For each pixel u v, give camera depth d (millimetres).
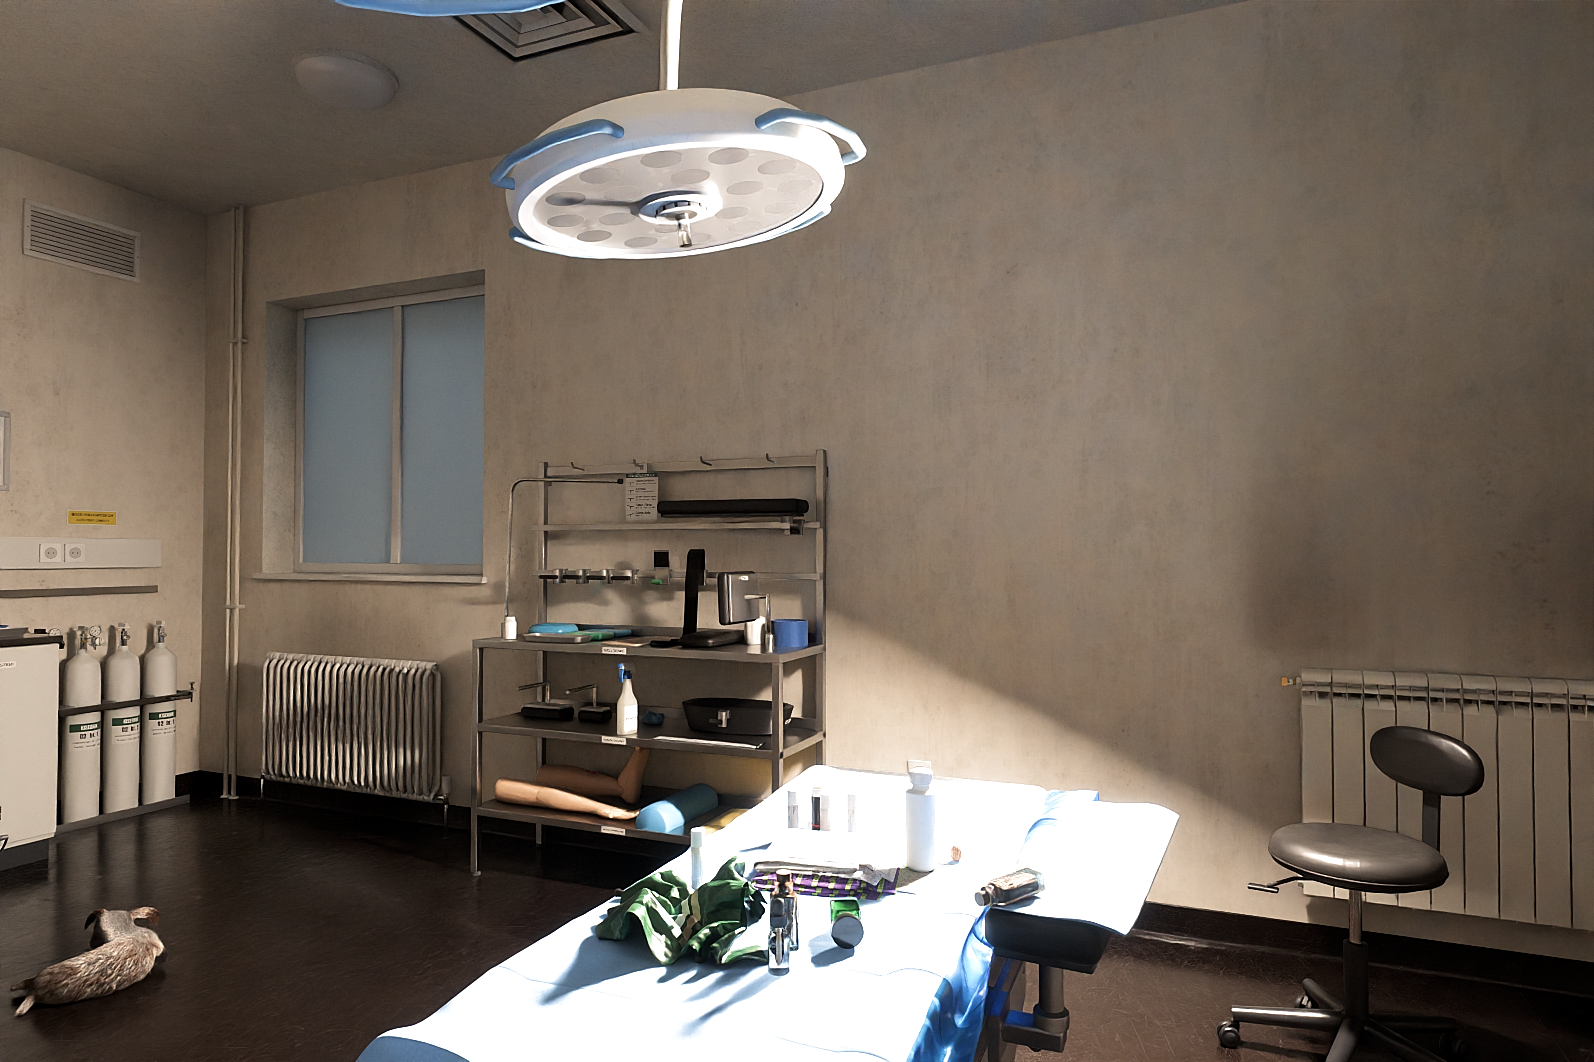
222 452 4927
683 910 1245
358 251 4572
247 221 4886
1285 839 2317
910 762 3429
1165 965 2865
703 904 1234
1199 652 3064
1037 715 3263
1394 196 2873
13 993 2671
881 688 3487
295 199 4749
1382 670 2826
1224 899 3021
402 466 4690
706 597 3783
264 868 3728
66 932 3099
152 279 4746
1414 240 2851
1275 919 2961
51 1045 2390
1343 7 2937
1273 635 2980
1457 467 2797
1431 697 2780
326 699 4421
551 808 3610
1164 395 3121
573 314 4065
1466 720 2673
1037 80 3304
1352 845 2282
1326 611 2924
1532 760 2634
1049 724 3246
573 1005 1056
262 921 3194
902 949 1184
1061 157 3267
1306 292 2962
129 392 4641
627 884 3556
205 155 4247
